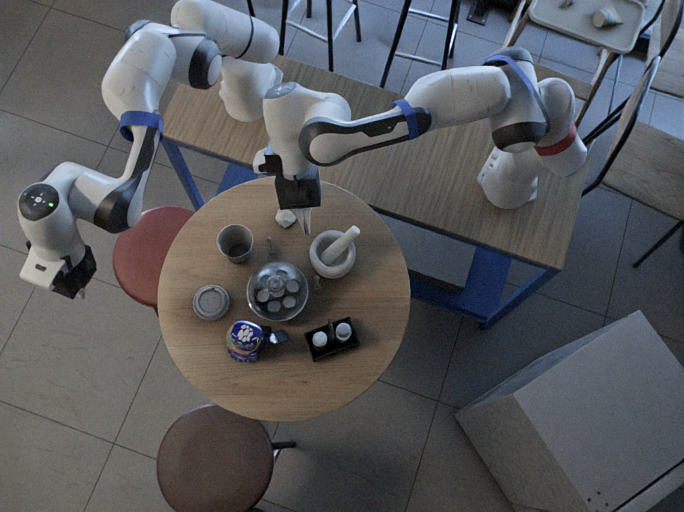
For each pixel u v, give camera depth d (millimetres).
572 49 3173
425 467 2550
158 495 2483
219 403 1543
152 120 1218
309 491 2507
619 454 1760
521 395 1799
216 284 1632
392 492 2517
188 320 1601
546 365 2046
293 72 2018
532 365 2482
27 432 2535
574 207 1914
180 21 1377
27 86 2998
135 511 2462
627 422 1787
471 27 3190
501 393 2083
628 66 3155
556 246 1874
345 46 3129
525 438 1901
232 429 1835
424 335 2711
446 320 2734
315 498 2500
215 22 1416
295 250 1667
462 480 2541
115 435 2543
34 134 2925
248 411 1540
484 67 1221
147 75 1231
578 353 1841
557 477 1819
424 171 1932
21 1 3138
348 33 3152
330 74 2021
